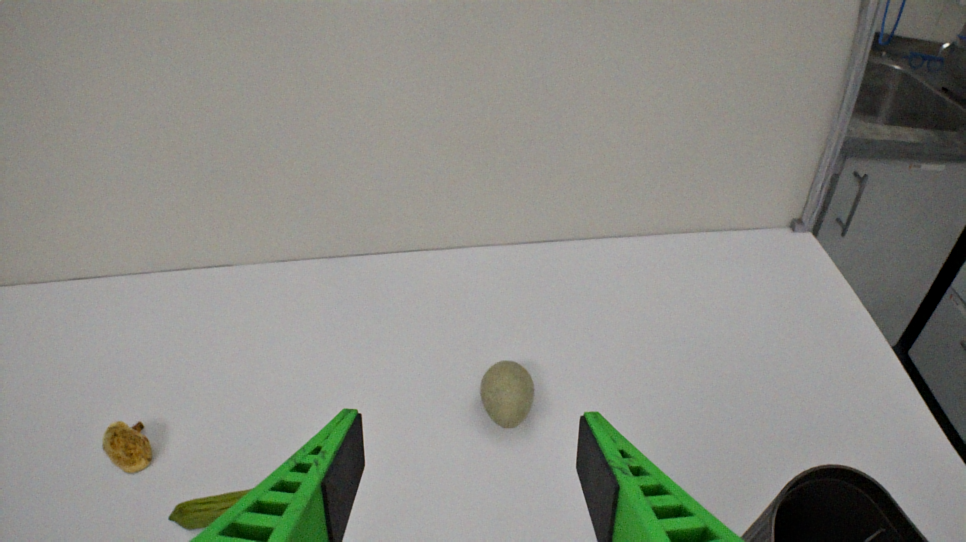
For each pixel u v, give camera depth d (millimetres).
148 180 695
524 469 576
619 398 646
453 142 732
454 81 675
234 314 737
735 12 644
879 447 570
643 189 819
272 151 702
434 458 585
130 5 534
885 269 1312
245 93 642
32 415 580
